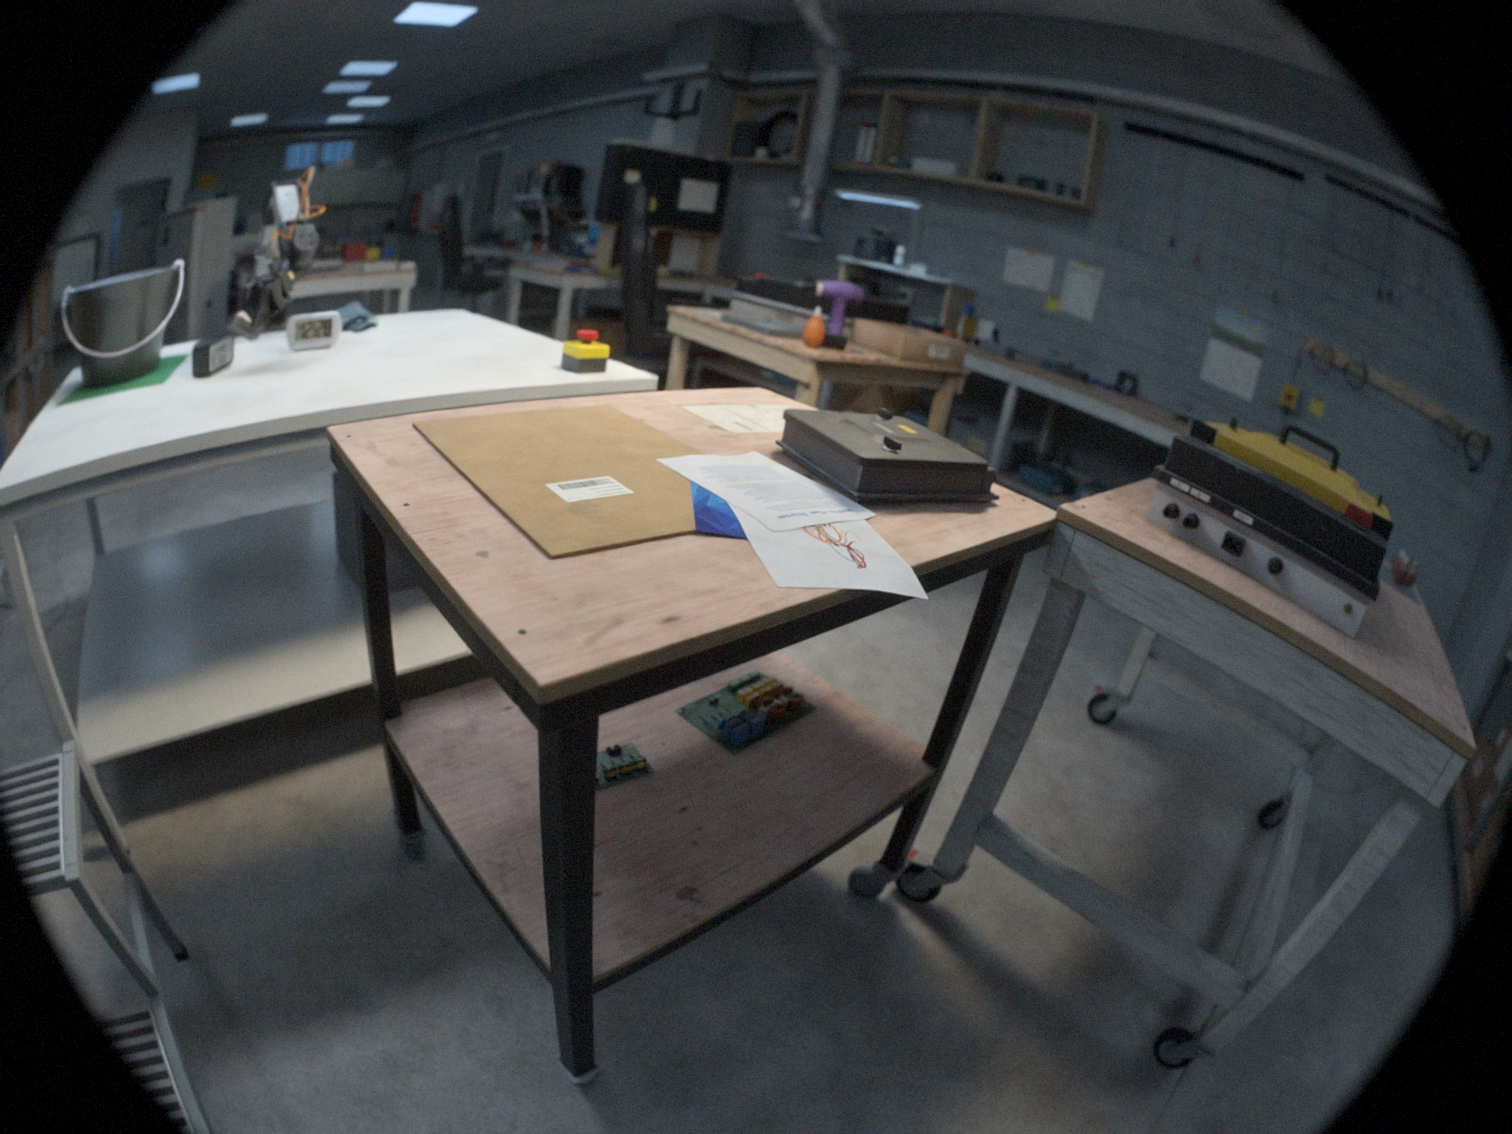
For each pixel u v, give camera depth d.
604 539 0.617
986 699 2.004
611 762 1.007
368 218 10.156
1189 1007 1.050
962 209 3.729
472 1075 0.817
